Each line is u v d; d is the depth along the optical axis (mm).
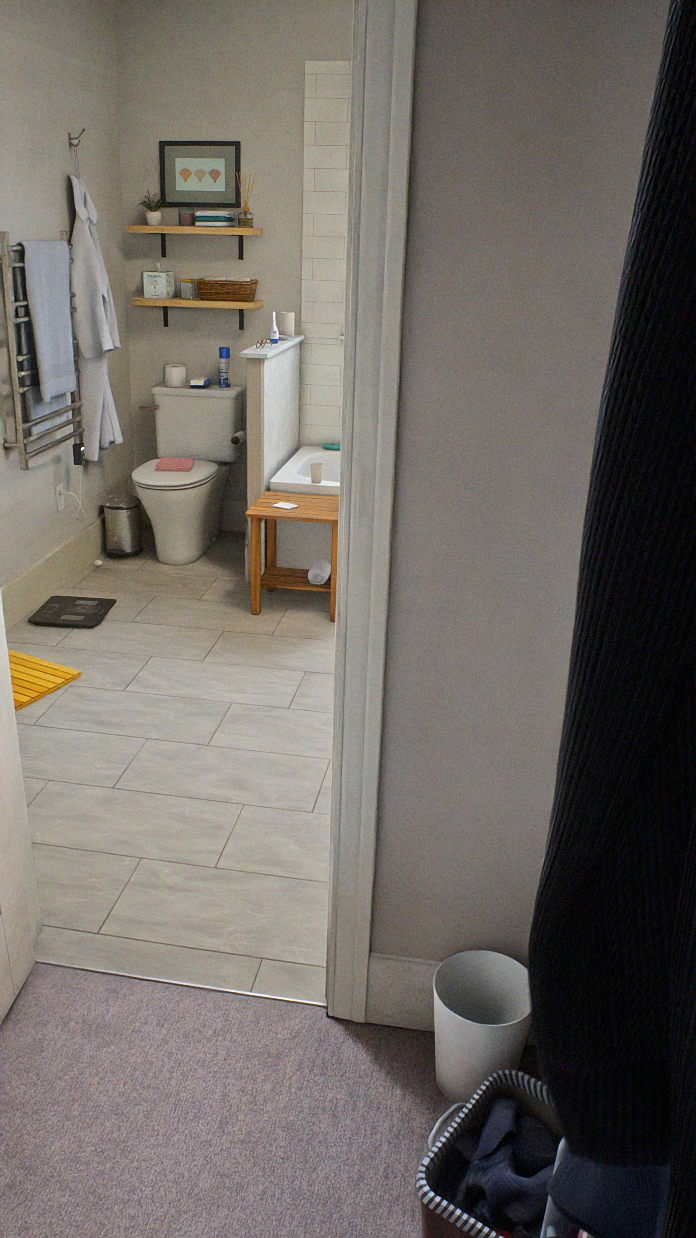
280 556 4400
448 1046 1783
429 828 1831
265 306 4730
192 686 3476
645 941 283
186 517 4529
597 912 283
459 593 1639
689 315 189
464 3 1301
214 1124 1780
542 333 1456
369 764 1778
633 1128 299
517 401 1501
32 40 3614
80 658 3665
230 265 4681
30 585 4058
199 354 4876
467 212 1407
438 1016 1788
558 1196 834
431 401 1523
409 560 1631
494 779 1767
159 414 4810
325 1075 1896
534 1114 1684
